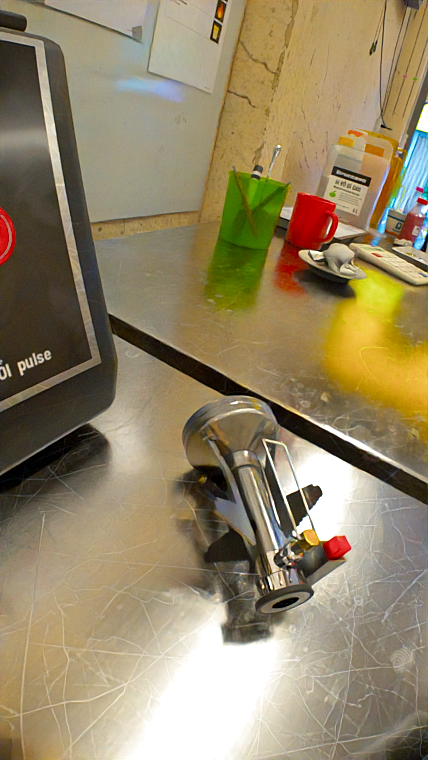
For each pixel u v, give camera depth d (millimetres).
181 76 595
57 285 144
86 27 401
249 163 780
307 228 660
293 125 837
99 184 576
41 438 154
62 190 139
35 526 144
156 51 518
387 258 734
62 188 139
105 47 443
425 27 1772
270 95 692
